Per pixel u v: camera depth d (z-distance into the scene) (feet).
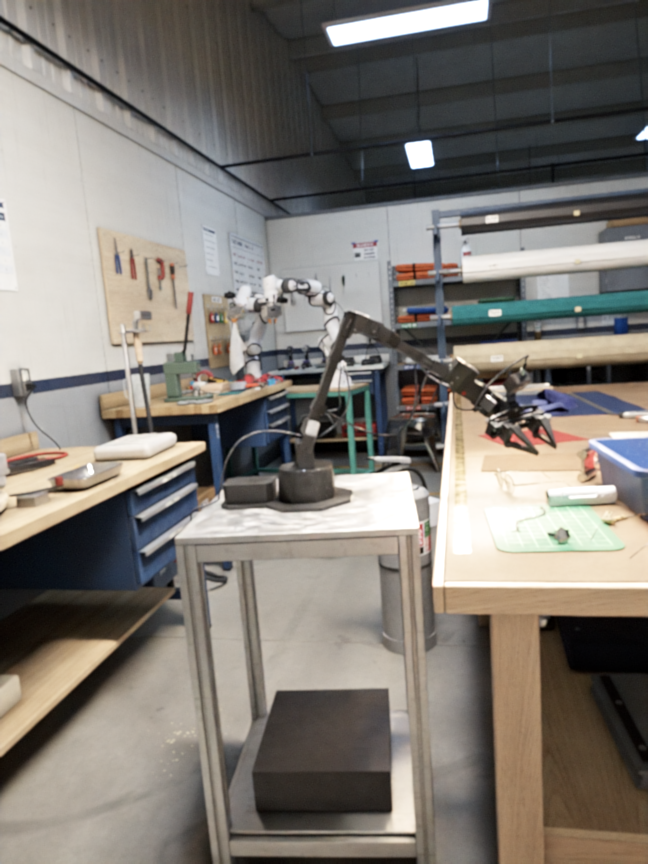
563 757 4.422
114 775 5.925
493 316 12.879
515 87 29.563
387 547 3.991
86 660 6.832
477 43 25.174
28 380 8.909
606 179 18.767
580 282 19.411
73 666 6.720
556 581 3.235
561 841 3.819
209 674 4.245
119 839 5.135
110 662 8.109
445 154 38.594
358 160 38.588
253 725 5.785
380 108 30.916
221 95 17.553
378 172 40.789
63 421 9.901
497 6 23.364
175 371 11.424
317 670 7.536
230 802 4.783
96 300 10.953
